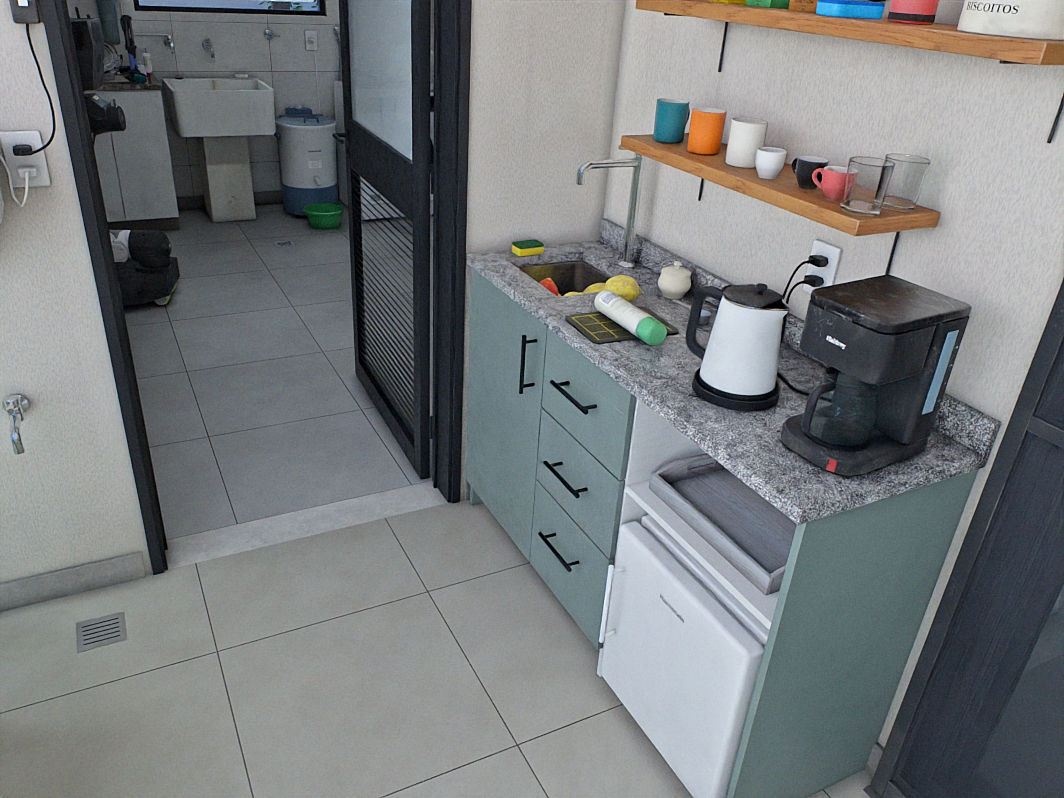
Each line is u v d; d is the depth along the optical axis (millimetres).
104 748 1940
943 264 1605
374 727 2036
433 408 2814
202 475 2945
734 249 2127
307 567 2543
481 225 2463
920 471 1512
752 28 1942
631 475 1920
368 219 5796
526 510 2416
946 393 1648
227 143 5373
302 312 4294
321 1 5636
